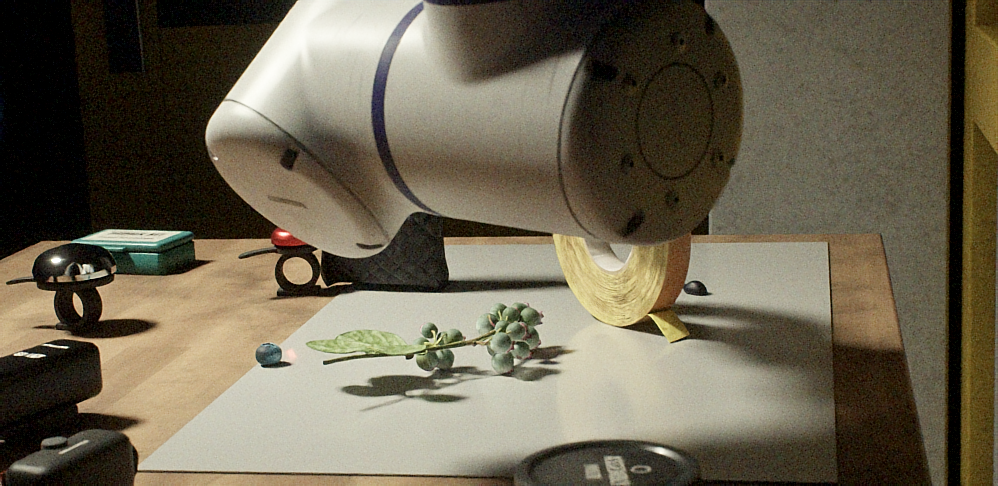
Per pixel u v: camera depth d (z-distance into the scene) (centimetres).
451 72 67.4
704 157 66.9
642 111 64.1
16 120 377.9
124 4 193.4
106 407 93.0
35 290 123.7
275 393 93.7
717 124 67.3
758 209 158.0
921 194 155.0
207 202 198.1
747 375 93.0
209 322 111.5
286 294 118.0
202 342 106.3
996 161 147.4
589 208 64.1
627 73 63.3
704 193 67.2
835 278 115.8
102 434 74.6
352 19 74.2
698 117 66.4
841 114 154.8
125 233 131.0
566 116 62.8
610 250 106.9
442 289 116.8
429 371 96.7
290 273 125.5
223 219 198.3
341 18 74.9
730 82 67.5
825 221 157.1
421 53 69.4
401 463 80.9
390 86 70.3
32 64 589.2
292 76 74.6
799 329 102.3
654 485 62.8
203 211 198.3
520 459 80.7
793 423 84.3
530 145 64.5
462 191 69.2
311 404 91.3
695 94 66.1
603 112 62.7
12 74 375.7
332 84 73.3
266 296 118.3
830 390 89.6
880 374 92.6
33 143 550.2
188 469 81.5
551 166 64.0
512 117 65.0
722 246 127.4
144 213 198.9
